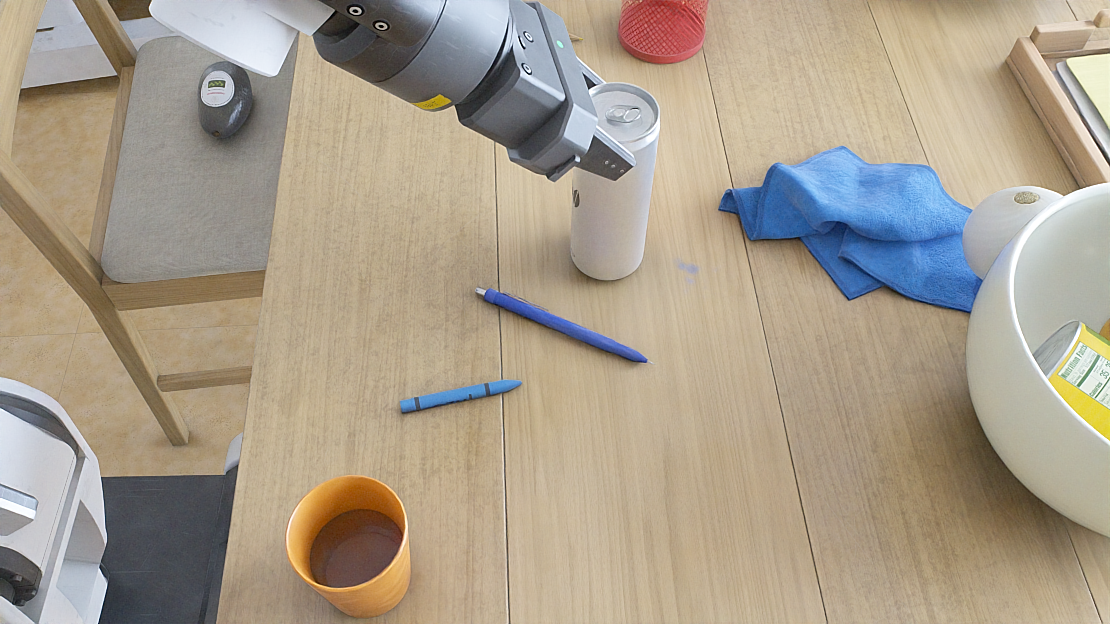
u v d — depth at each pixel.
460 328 0.706
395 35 0.445
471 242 0.752
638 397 0.672
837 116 0.827
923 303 0.716
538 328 0.706
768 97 0.841
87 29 1.851
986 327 0.558
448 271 0.736
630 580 0.598
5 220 1.743
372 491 0.561
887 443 0.651
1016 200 0.664
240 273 1.138
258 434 0.658
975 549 0.608
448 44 0.484
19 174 0.993
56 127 1.877
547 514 0.624
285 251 0.748
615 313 0.713
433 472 0.641
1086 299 0.662
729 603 0.590
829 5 0.911
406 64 0.485
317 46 0.497
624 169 0.606
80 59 1.848
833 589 0.594
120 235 1.131
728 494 0.631
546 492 0.632
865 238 0.740
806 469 0.640
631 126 0.613
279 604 0.592
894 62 0.866
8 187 0.980
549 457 0.647
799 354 0.691
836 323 0.706
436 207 0.772
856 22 0.897
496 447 0.651
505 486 0.636
